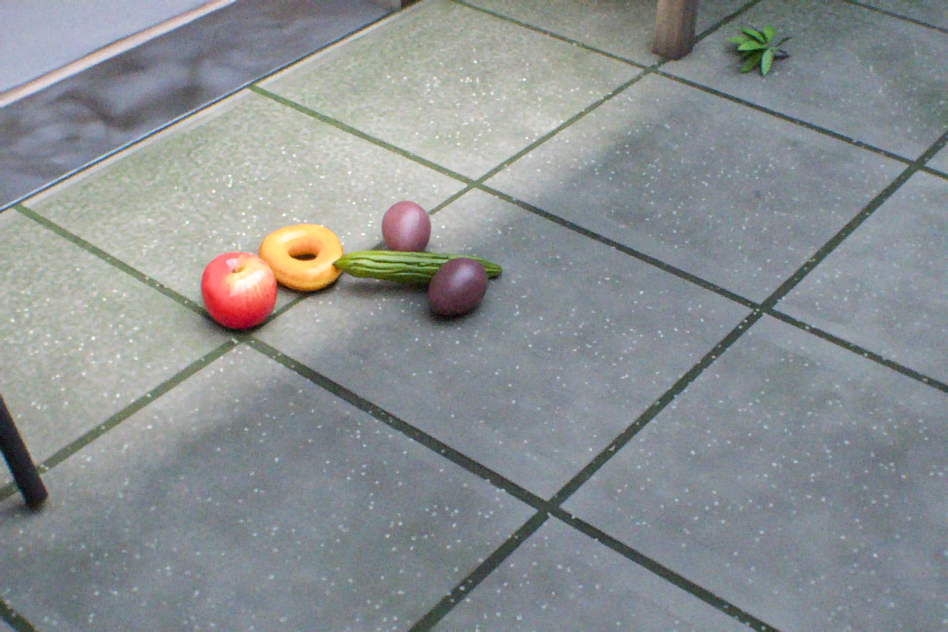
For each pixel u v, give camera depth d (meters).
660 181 1.762
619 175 1.773
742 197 1.734
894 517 1.297
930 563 1.252
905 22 2.134
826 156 1.814
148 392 1.434
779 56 2.038
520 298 1.563
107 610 1.203
